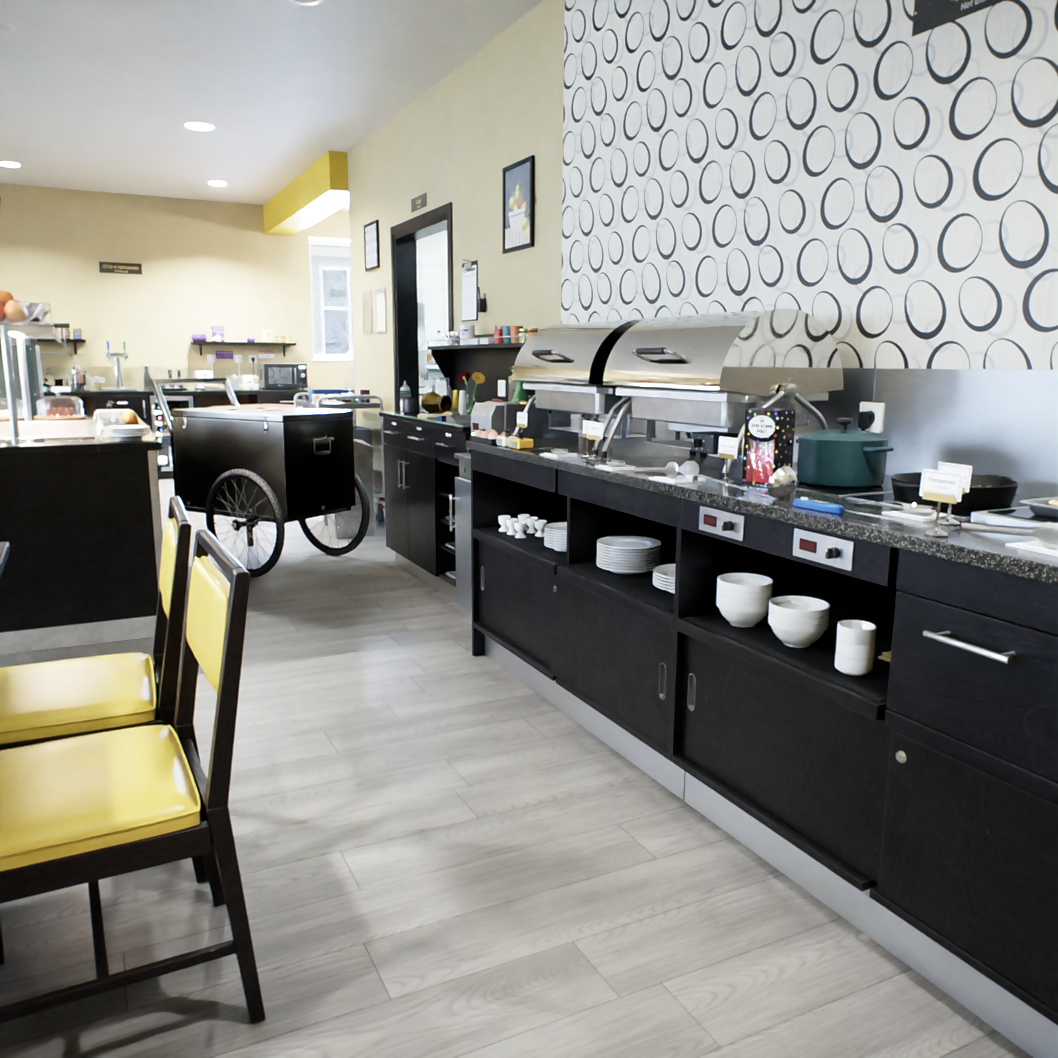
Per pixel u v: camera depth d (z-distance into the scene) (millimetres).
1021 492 2192
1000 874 1571
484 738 2925
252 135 6666
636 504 2522
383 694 3305
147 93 5637
